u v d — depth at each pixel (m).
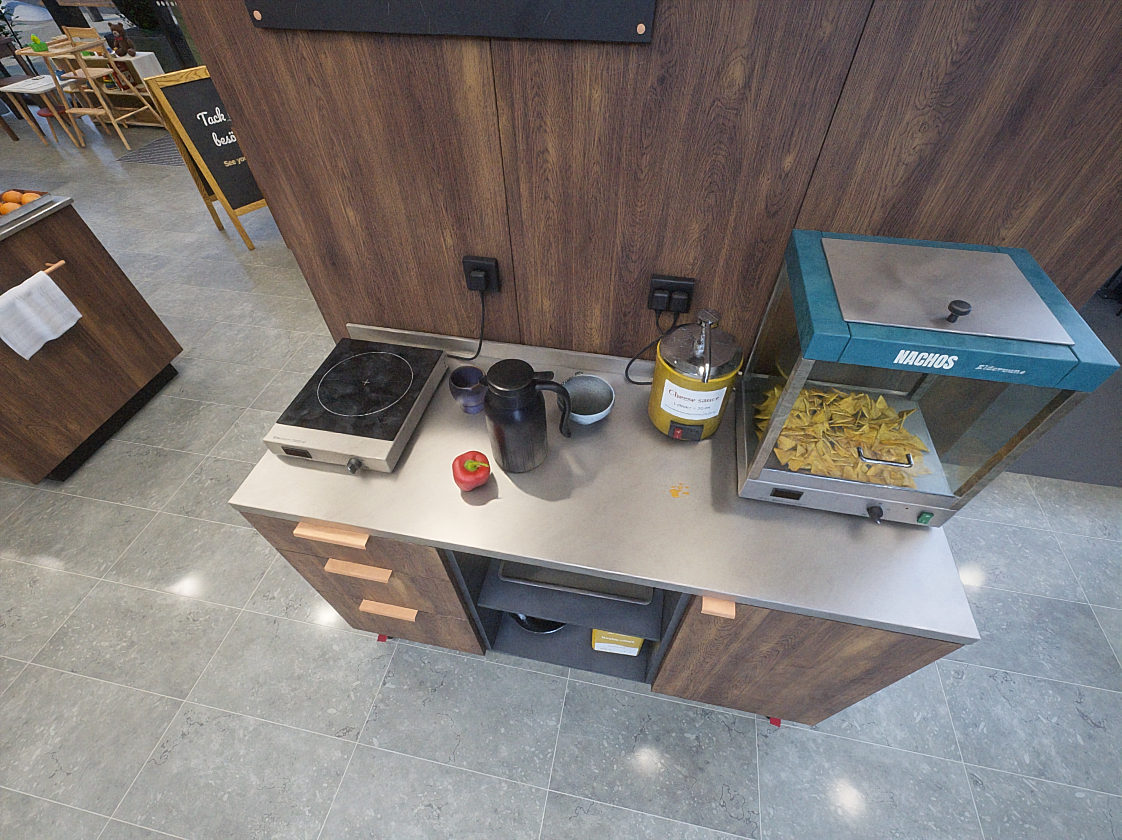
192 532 1.994
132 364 2.345
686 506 1.020
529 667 1.651
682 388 1.010
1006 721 1.540
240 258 3.392
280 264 3.338
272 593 1.825
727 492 1.042
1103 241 0.899
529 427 0.975
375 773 1.460
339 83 0.951
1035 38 0.721
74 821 1.391
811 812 1.395
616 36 0.798
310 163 1.085
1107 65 0.727
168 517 2.041
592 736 1.519
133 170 4.393
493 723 1.544
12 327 1.828
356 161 1.061
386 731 1.531
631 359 1.249
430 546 1.002
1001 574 1.857
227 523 2.021
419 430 1.162
